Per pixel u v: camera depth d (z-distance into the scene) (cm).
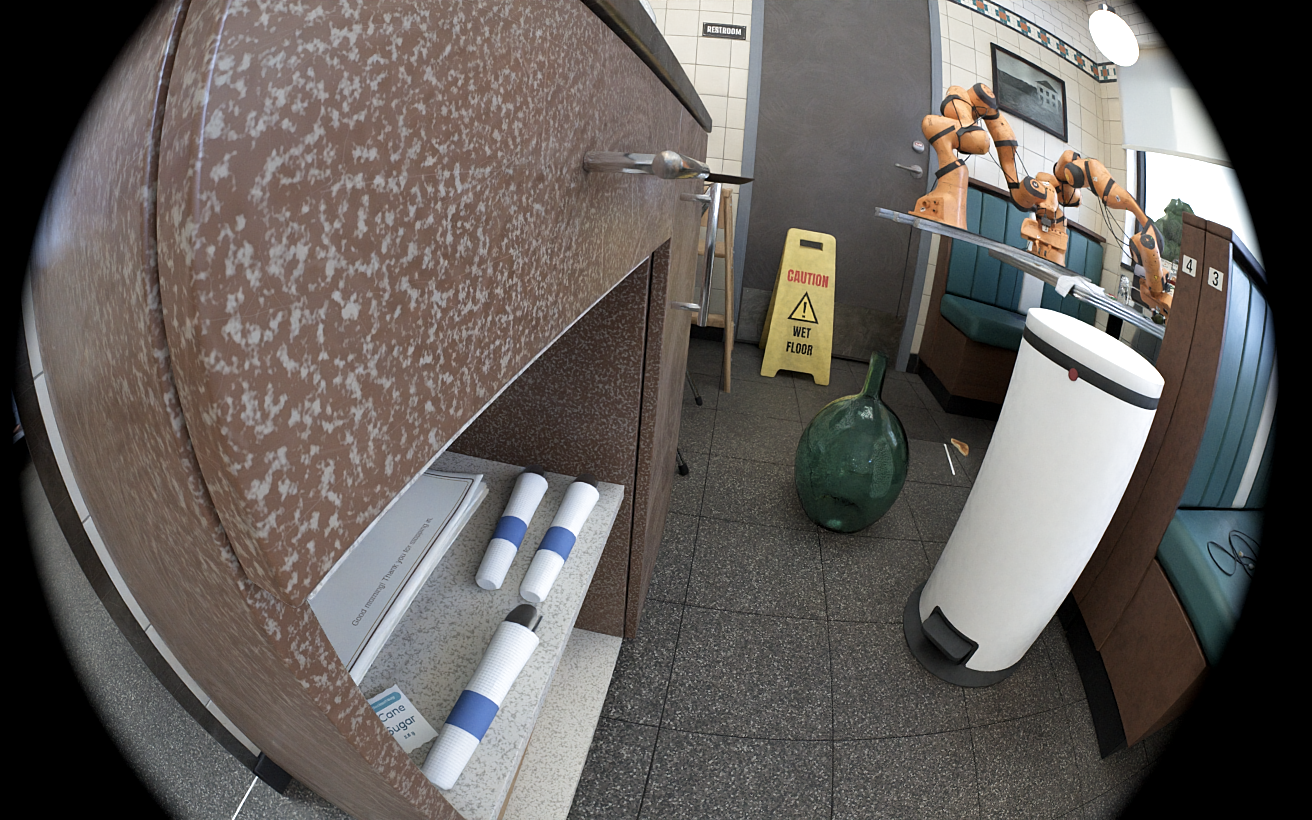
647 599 99.6
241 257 5.2
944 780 54.0
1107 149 143.9
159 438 5.9
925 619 88.4
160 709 39.2
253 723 20.2
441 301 11.5
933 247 205.1
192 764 33.8
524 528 52.5
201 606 9.5
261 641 8.3
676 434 99.8
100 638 40.8
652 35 25.2
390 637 38.2
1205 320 39.7
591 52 17.5
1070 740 49.8
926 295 215.7
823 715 72.9
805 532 121.4
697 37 184.9
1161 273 79.5
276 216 5.7
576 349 57.6
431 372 11.6
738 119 200.0
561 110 16.2
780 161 205.9
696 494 134.3
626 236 30.6
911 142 187.1
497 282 14.4
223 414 5.3
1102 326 178.0
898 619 93.4
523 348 17.4
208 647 12.5
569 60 15.6
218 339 5.0
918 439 169.9
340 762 13.2
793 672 82.6
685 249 67.2
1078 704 57.6
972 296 198.8
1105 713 48.0
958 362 180.7
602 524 57.0
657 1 178.5
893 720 69.5
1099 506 54.4
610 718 72.9
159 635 26.1
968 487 141.2
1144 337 138.1
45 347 10.0
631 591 73.8
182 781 28.4
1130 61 63.6
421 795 14.1
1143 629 47.0
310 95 5.4
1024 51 140.9
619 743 68.2
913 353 229.1
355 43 5.8
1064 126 151.7
